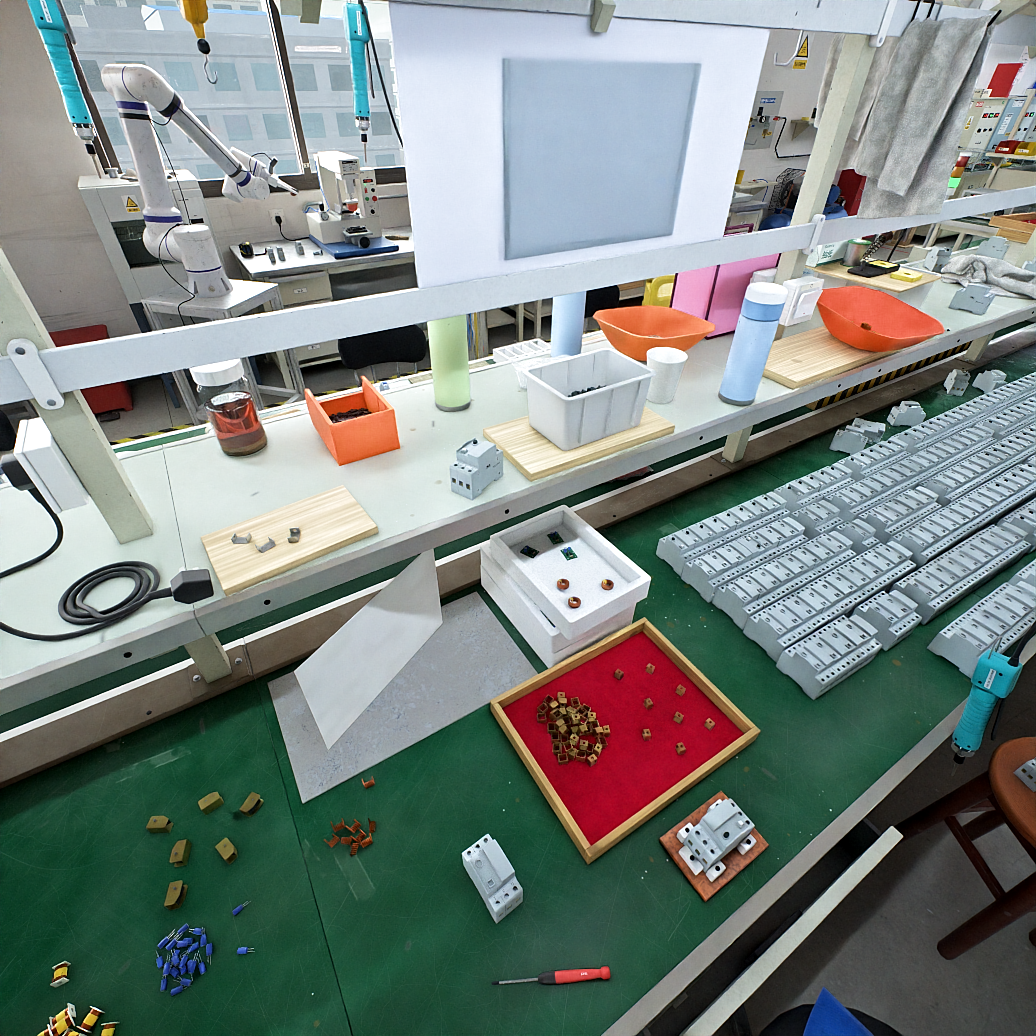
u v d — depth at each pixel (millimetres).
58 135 2745
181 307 2534
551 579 969
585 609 871
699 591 1104
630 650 992
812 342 1237
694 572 1099
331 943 659
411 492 810
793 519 1244
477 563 1159
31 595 645
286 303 3103
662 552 1178
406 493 808
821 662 908
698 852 711
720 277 1193
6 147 2675
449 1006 615
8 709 560
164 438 1571
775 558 1126
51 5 863
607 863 728
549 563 1001
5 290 524
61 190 2857
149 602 637
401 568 1162
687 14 717
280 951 652
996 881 1137
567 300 1084
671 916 682
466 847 742
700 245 953
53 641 593
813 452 1536
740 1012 1132
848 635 945
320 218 3239
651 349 1023
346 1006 614
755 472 1455
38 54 2569
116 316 3273
